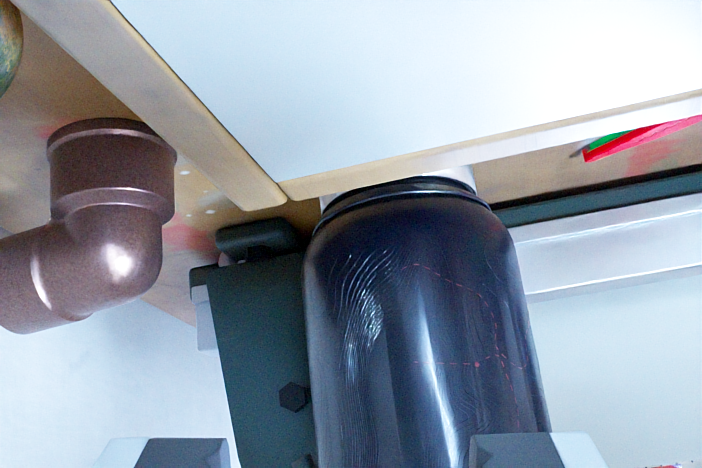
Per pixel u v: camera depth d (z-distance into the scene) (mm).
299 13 153
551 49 176
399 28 161
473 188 326
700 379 473
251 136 197
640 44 178
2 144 305
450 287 279
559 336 498
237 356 401
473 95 191
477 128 207
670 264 386
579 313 493
